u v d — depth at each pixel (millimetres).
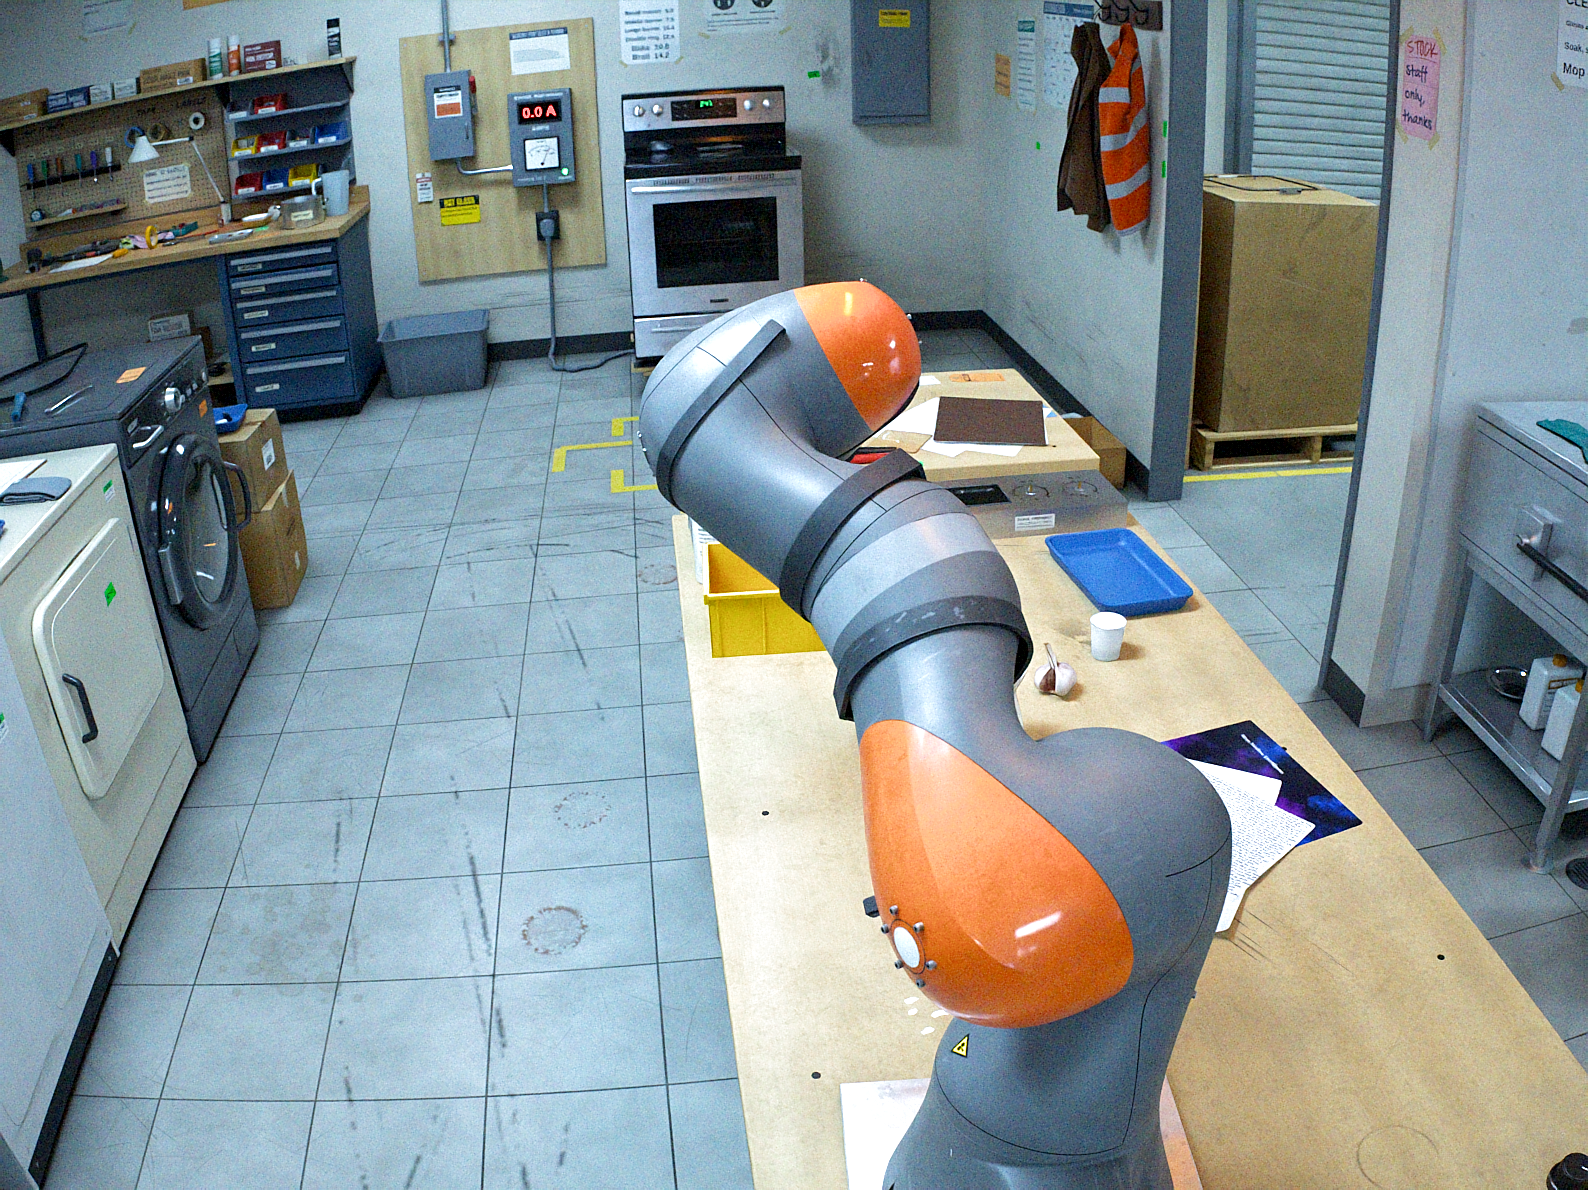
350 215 5422
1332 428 4770
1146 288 4313
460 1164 1972
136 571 2657
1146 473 4502
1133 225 4168
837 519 845
